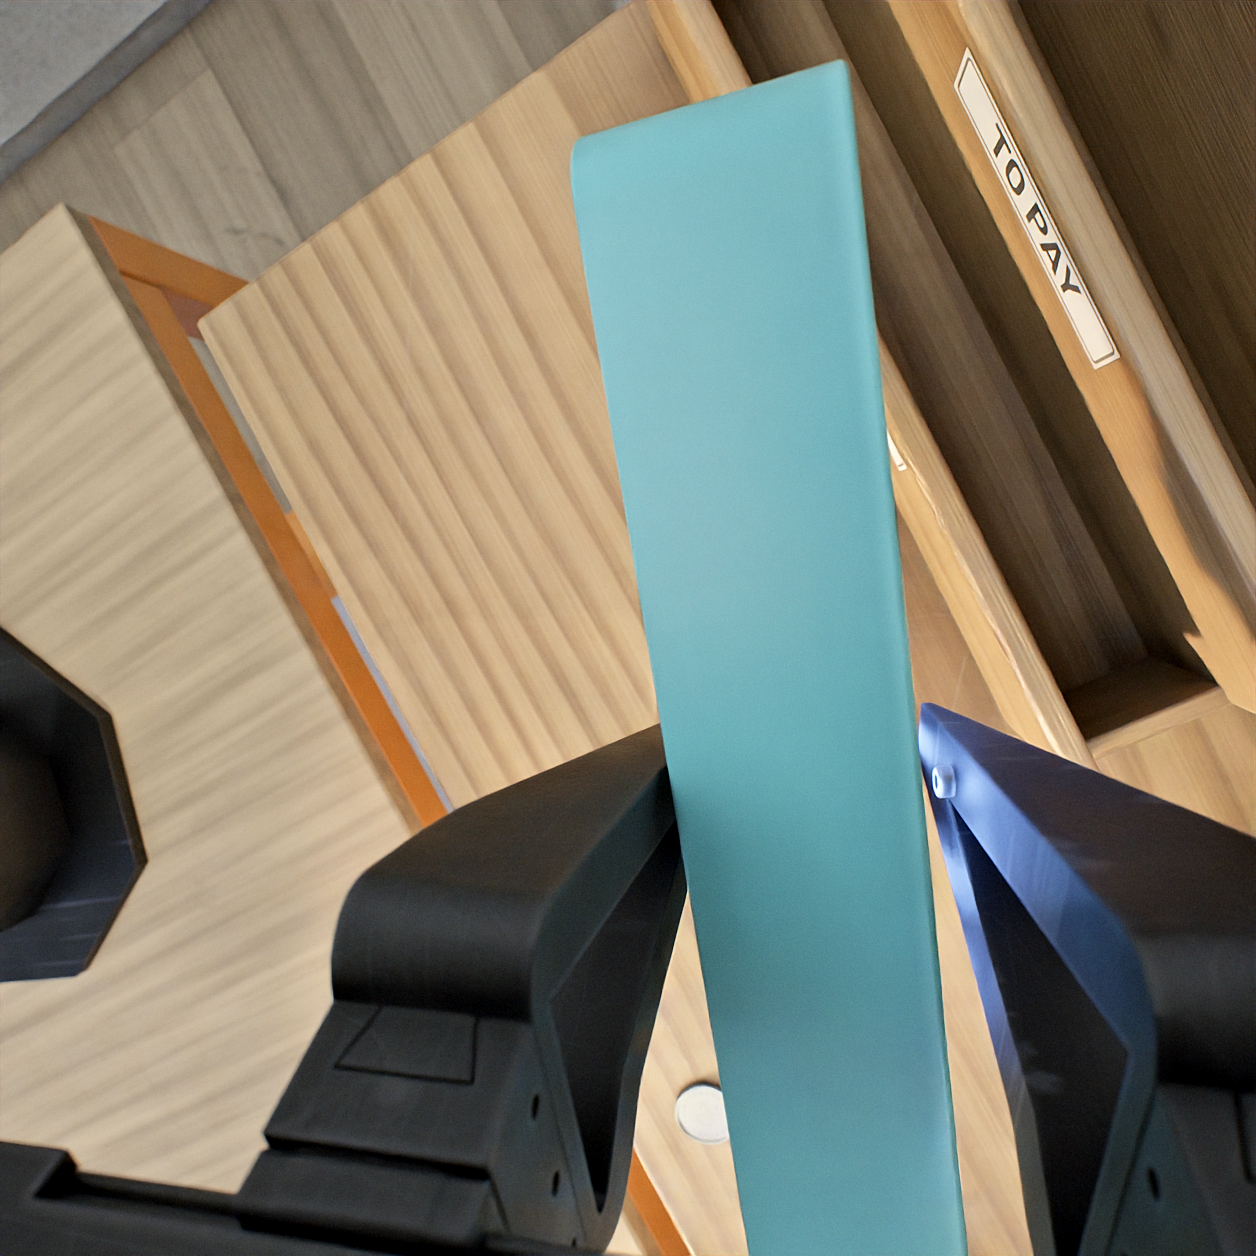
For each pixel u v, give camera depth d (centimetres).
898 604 9.4
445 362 30.5
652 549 10.0
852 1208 11.6
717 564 9.9
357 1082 7.0
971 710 28.3
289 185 116.0
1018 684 21.0
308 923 45.9
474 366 30.3
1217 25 17.3
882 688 9.7
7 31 102.2
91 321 43.4
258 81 114.8
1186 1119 6.0
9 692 46.9
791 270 8.9
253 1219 6.4
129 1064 50.0
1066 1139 8.9
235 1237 6.2
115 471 44.4
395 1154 6.5
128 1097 50.4
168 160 119.3
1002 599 20.6
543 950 7.4
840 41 25.2
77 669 46.8
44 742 46.8
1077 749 20.8
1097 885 7.2
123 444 44.1
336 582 32.7
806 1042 11.1
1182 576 20.2
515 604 31.2
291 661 43.8
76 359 43.9
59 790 47.1
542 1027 7.5
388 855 8.4
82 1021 50.3
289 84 113.9
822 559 9.5
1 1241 6.4
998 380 25.6
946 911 29.5
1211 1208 5.5
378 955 7.6
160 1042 49.3
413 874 8.0
